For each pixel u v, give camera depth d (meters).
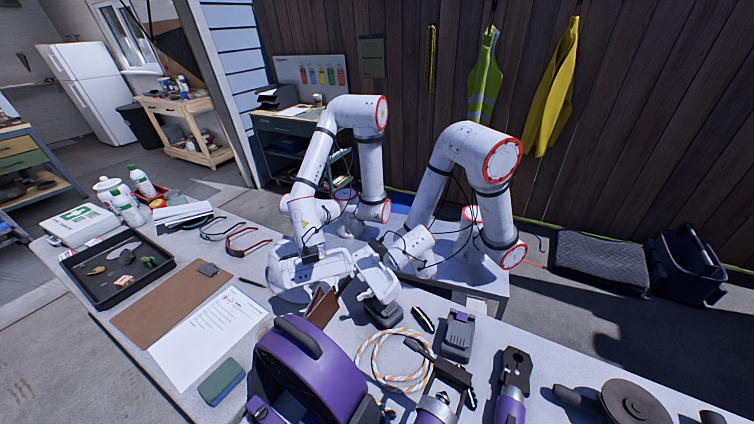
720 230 1.685
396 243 0.781
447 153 0.741
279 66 2.698
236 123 2.653
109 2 3.649
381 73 2.238
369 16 2.059
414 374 0.679
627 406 0.543
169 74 3.753
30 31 4.617
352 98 0.920
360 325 0.812
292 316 0.513
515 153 0.636
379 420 0.560
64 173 2.962
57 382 1.442
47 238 1.239
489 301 1.687
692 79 1.426
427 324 0.785
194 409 0.655
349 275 0.787
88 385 1.419
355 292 0.913
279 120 2.445
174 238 1.225
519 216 2.309
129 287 0.946
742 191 1.543
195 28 2.200
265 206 2.775
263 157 3.046
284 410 0.642
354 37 2.203
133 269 1.068
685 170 1.618
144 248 1.172
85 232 1.223
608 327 1.503
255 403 0.571
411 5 1.880
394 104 2.341
